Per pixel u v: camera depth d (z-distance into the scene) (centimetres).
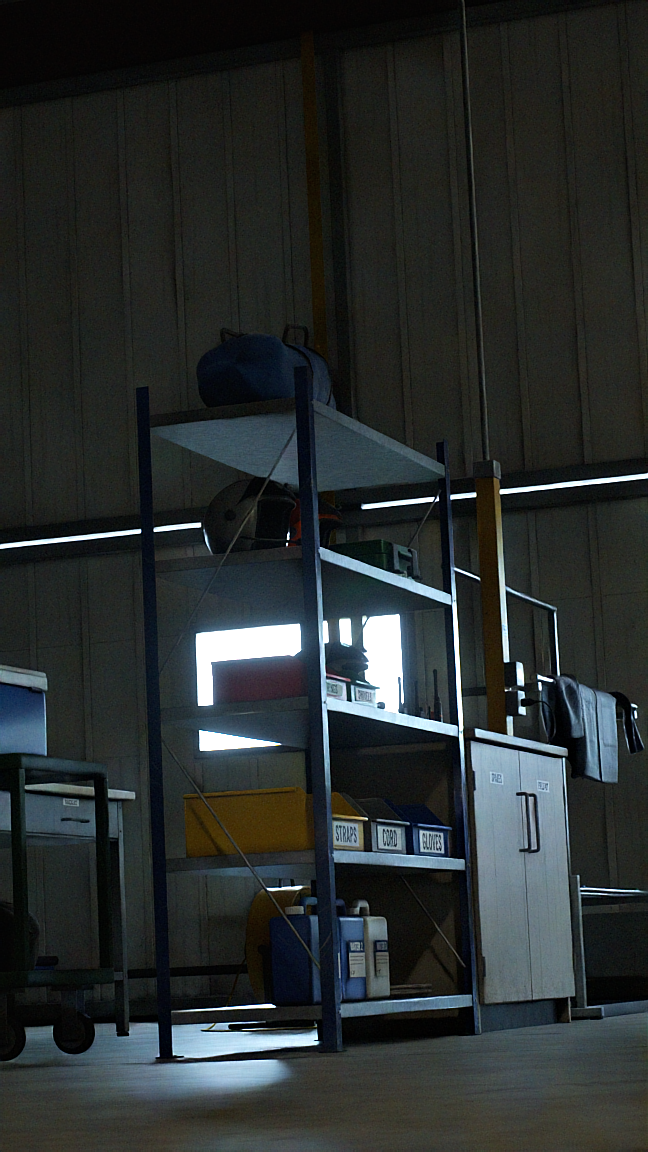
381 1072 538.3
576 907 937.7
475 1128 338.8
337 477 813.4
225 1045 806.9
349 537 1344.4
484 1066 545.6
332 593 775.3
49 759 760.9
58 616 1405.0
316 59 1390.3
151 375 1402.4
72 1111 432.3
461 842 806.7
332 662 771.8
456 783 809.5
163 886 709.6
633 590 1296.0
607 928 1247.1
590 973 1247.4
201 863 706.9
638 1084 437.4
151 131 1419.6
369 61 1379.4
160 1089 503.7
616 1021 890.1
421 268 1355.4
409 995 777.1
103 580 1398.1
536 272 1333.2
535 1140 310.6
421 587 787.7
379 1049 695.4
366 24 1376.1
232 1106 424.9
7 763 744.9
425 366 1348.3
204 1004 1341.1
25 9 1429.4
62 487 1413.2
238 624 1366.3
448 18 1357.8
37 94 1437.9
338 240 1365.9
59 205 1434.1
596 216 1325.5
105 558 1399.3
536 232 1335.7
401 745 825.0
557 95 1340.5
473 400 1337.0
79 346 1419.4
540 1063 548.2
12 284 1438.6
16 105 1450.2
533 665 1309.5
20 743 781.1
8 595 1417.0
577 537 1309.3
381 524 1344.3
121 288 1414.8
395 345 1355.5
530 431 1324.4
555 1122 343.8
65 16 1420.2
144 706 1380.6
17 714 781.0
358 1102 419.5
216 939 1351.5
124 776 1380.5
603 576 1302.2
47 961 990.7
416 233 1358.7
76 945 1378.7
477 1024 797.6
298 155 1387.4
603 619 1299.7
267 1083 509.2
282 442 756.1
